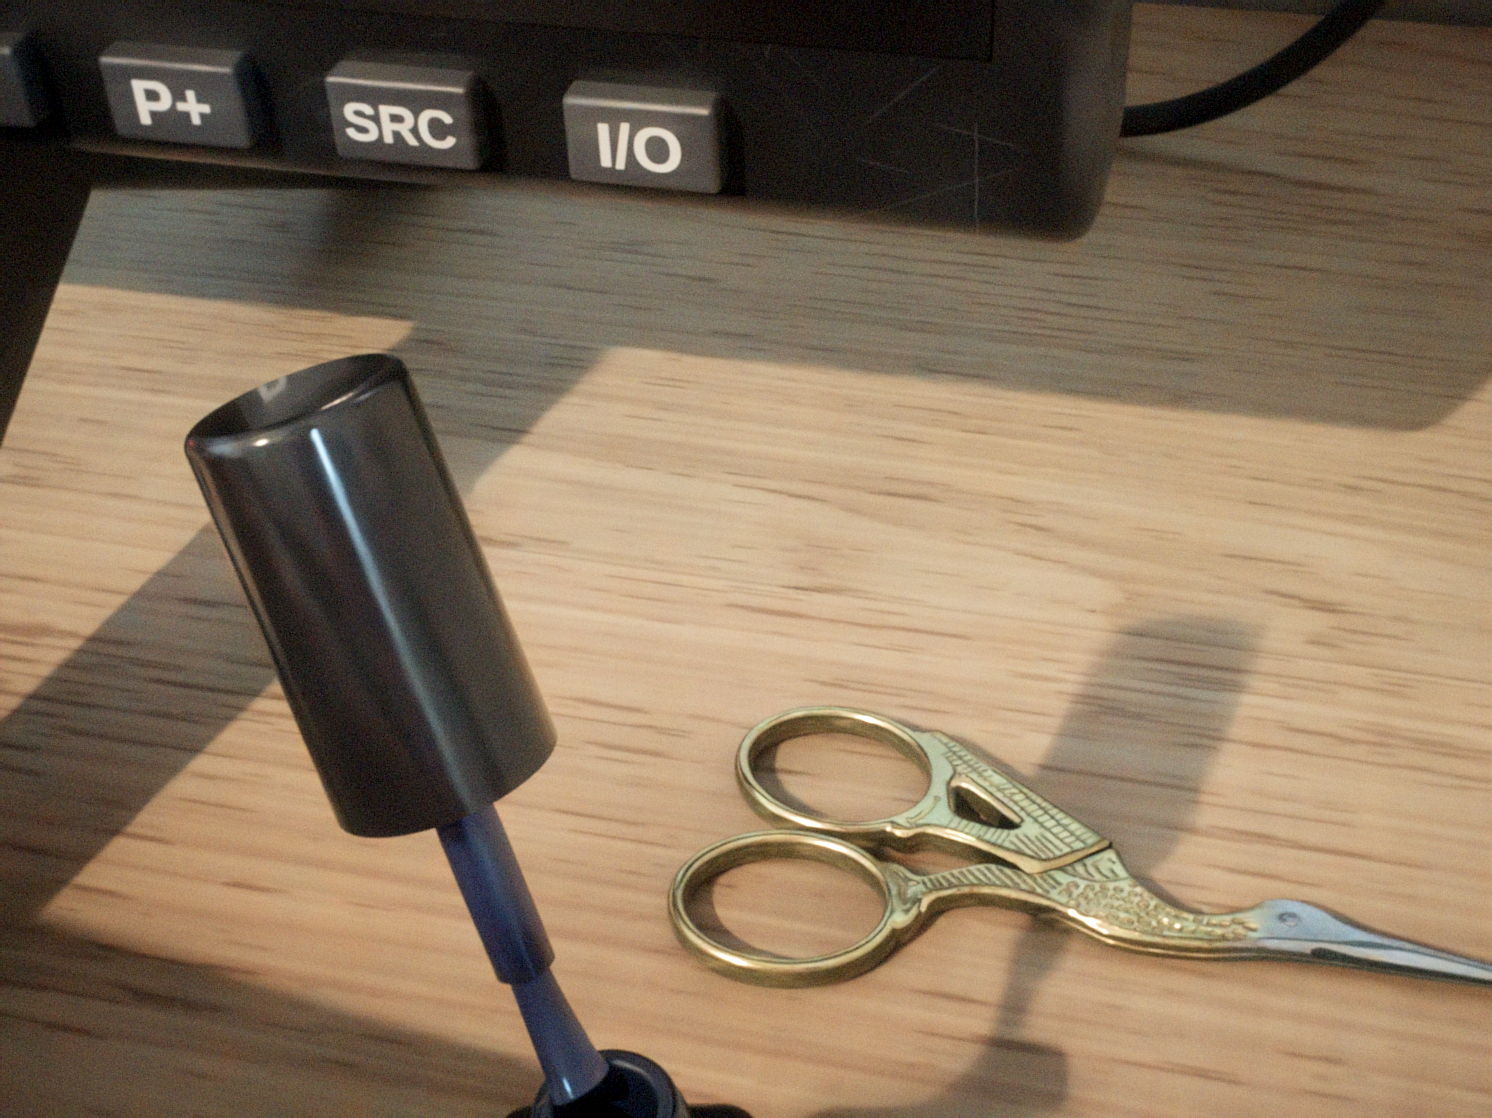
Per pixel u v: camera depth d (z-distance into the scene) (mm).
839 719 233
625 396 288
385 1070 202
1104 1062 200
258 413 130
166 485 277
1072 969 208
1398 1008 203
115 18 204
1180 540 260
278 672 134
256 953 214
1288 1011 203
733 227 322
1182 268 308
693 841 224
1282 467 270
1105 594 252
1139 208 322
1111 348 293
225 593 259
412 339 301
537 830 226
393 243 322
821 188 196
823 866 220
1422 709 235
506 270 315
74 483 278
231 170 266
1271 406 281
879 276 310
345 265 318
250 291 313
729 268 313
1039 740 234
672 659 246
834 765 232
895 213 196
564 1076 148
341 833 227
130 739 239
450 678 132
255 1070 203
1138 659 243
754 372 292
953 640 247
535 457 278
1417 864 217
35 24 207
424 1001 208
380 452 128
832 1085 199
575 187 203
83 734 240
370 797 134
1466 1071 197
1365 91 349
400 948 214
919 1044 202
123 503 274
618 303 307
